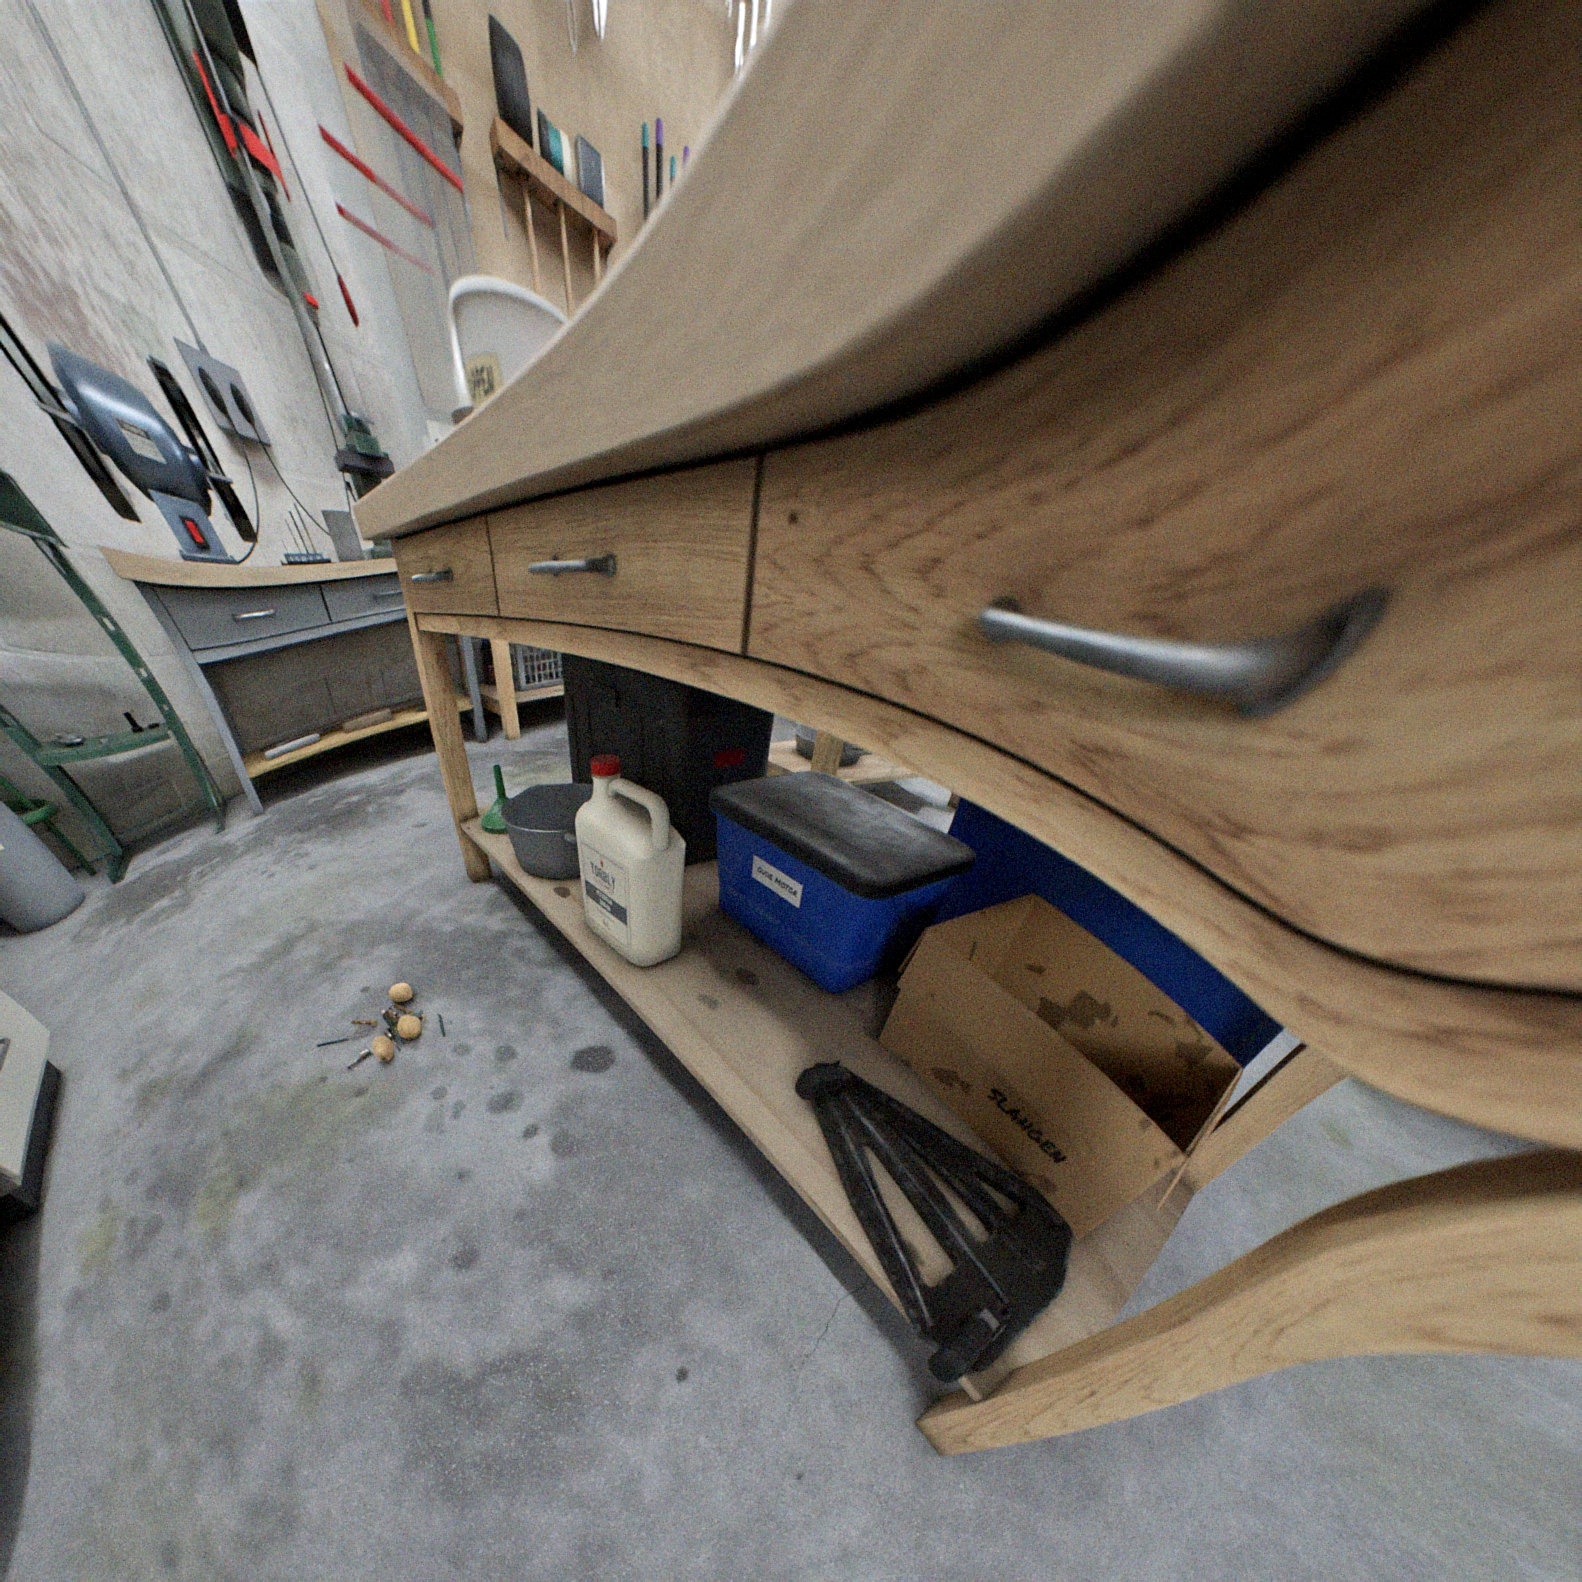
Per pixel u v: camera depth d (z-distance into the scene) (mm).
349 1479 609
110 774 1592
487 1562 570
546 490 357
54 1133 894
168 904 1415
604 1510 609
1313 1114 1027
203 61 1027
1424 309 116
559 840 954
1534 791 119
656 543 313
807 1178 664
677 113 1414
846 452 194
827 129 149
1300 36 112
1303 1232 213
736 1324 741
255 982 1147
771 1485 628
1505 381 113
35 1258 732
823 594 249
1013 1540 579
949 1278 579
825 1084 674
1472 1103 141
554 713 2375
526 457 308
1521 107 111
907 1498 616
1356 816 133
